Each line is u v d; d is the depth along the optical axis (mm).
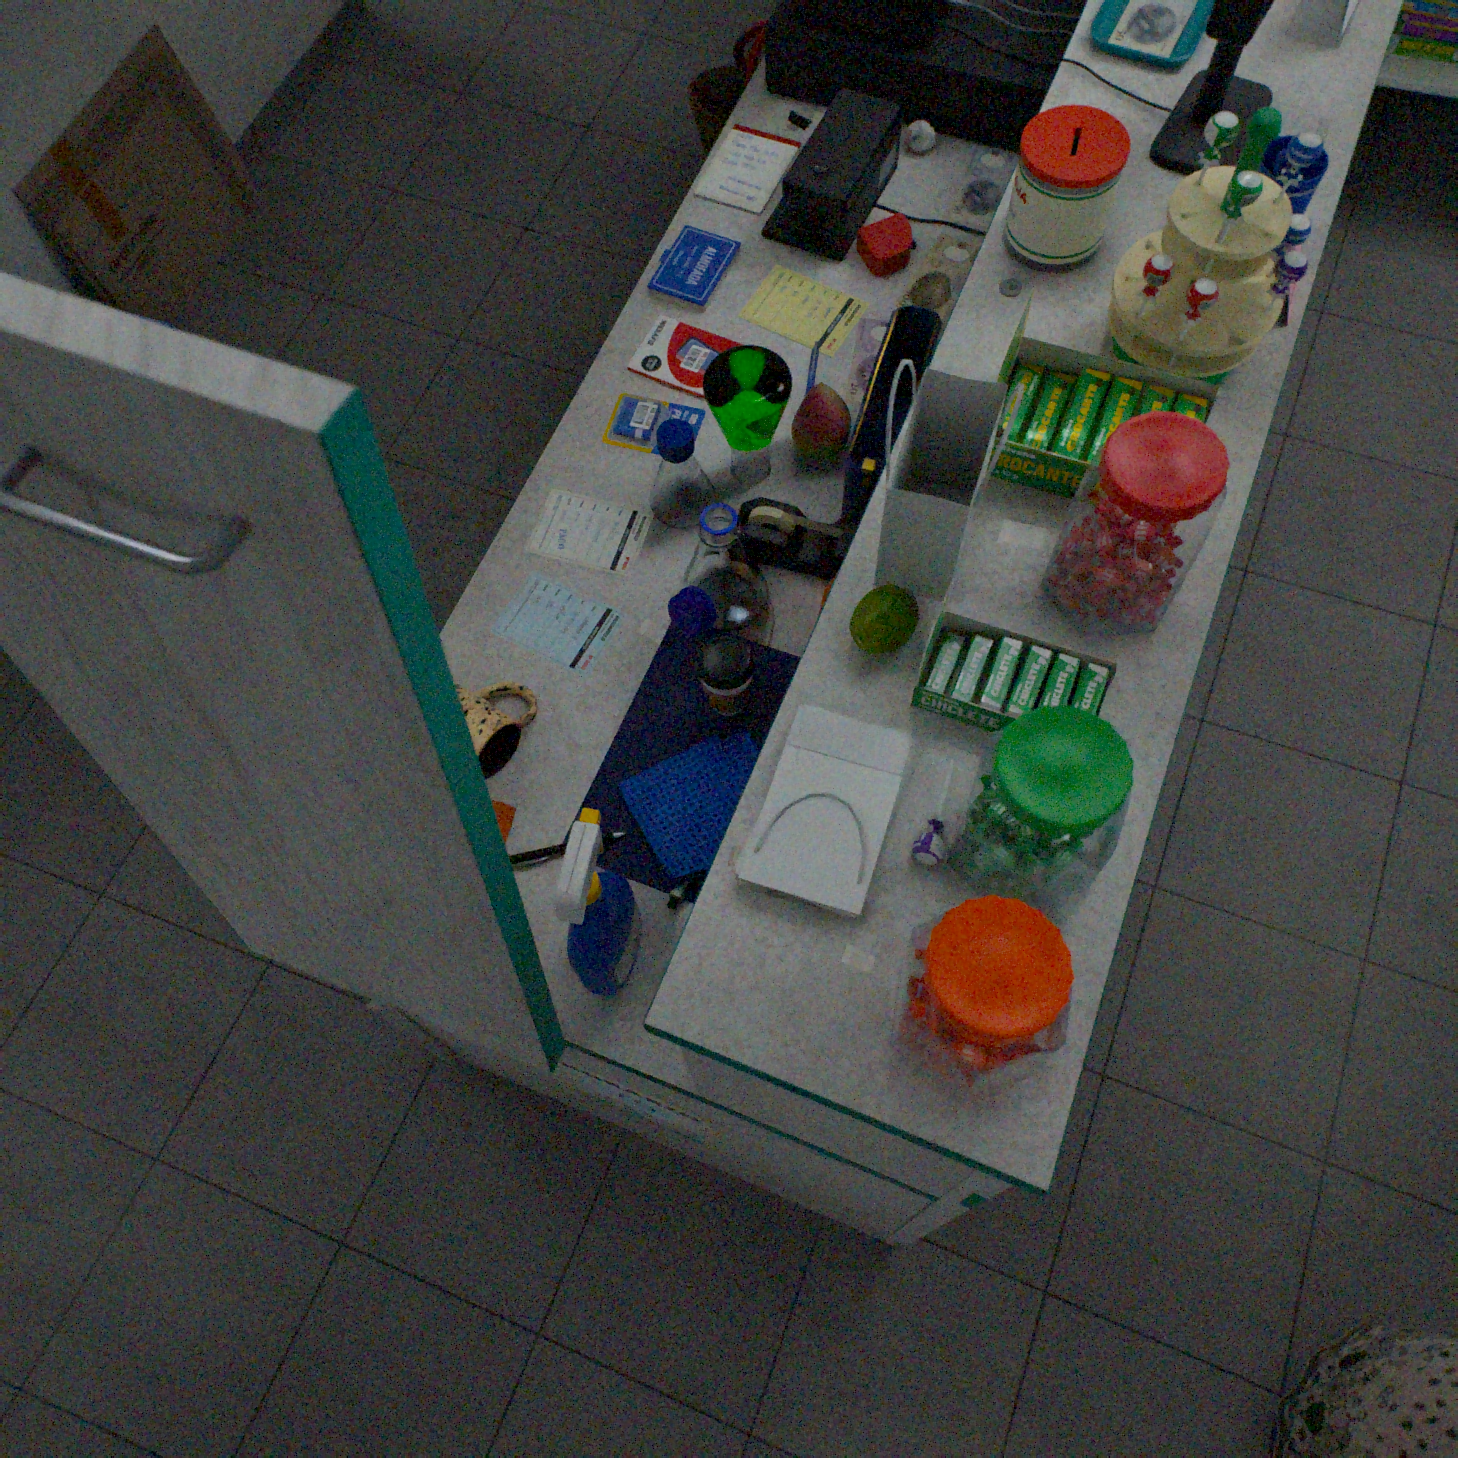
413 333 2733
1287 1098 1980
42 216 2456
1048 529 1172
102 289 2607
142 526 647
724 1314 1881
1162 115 1393
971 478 1180
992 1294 1878
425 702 694
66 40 2421
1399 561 2384
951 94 1757
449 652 1490
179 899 2198
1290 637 2326
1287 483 2470
